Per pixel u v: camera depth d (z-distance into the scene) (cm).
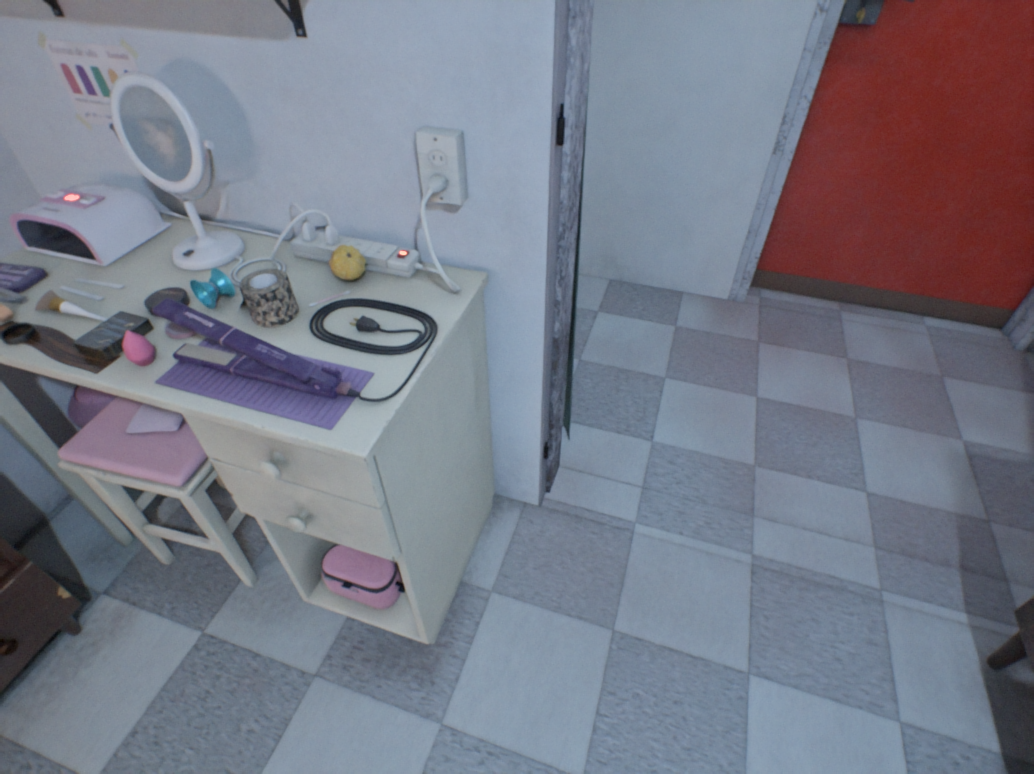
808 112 183.8
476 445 125.8
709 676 122.3
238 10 88.9
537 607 133.5
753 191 194.9
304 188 107.9
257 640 128.1
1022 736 113.9
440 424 100.8
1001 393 185.8
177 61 98.4
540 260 101.8
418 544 103.3
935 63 165.6
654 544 145.6
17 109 118.1
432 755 111.7
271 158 105.7
